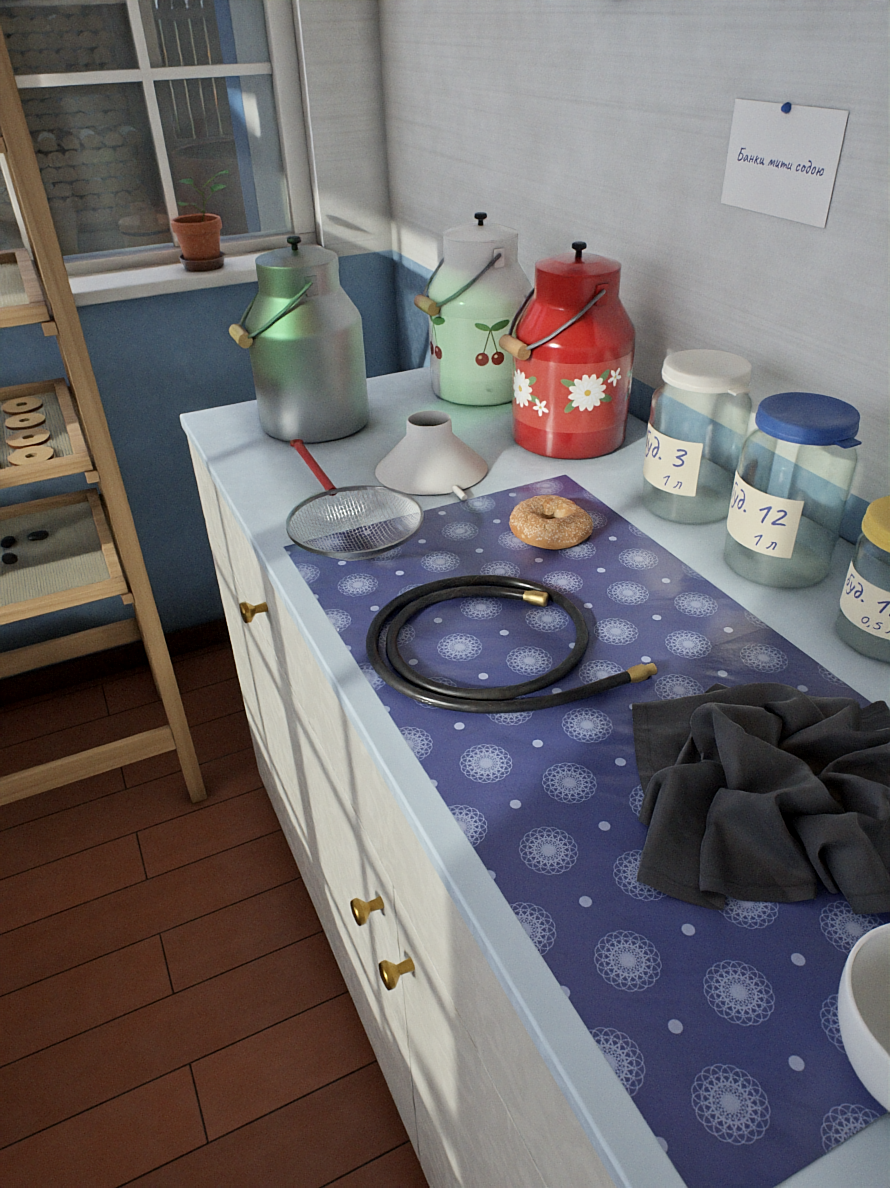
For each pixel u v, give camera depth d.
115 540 1.540
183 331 1.710
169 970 1.392
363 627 0.804
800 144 0.835
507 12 1.216
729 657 0.755
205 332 1.730
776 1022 0.488
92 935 1.448
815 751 0.638
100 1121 1.206
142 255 1.645
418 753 0.668
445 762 0.660
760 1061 0.470
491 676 0.742
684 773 0.603
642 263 1.097
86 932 1.453
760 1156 0.432
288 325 1.058
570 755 0.663
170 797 1.696
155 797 1.697
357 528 0.955
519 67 1.225
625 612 0.814
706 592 0.838
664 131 0.999
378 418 1.207
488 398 1.223
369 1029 1.183
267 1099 1.225
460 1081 0.732
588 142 1.130
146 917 1.474
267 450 1.129
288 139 1.655
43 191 1.069
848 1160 0.430
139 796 1.700
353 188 1.716
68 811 1.673
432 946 0.691
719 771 0.613
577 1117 0.464
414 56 1.499
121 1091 1.238
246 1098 1.226
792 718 0.646
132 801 1.690
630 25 1.003
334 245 1.756
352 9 1.557
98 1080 1.252
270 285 1.054
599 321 1.001
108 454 1.268
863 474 0.874
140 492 1.838
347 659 0.767
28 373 1.625
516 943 0.533
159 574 1.954
